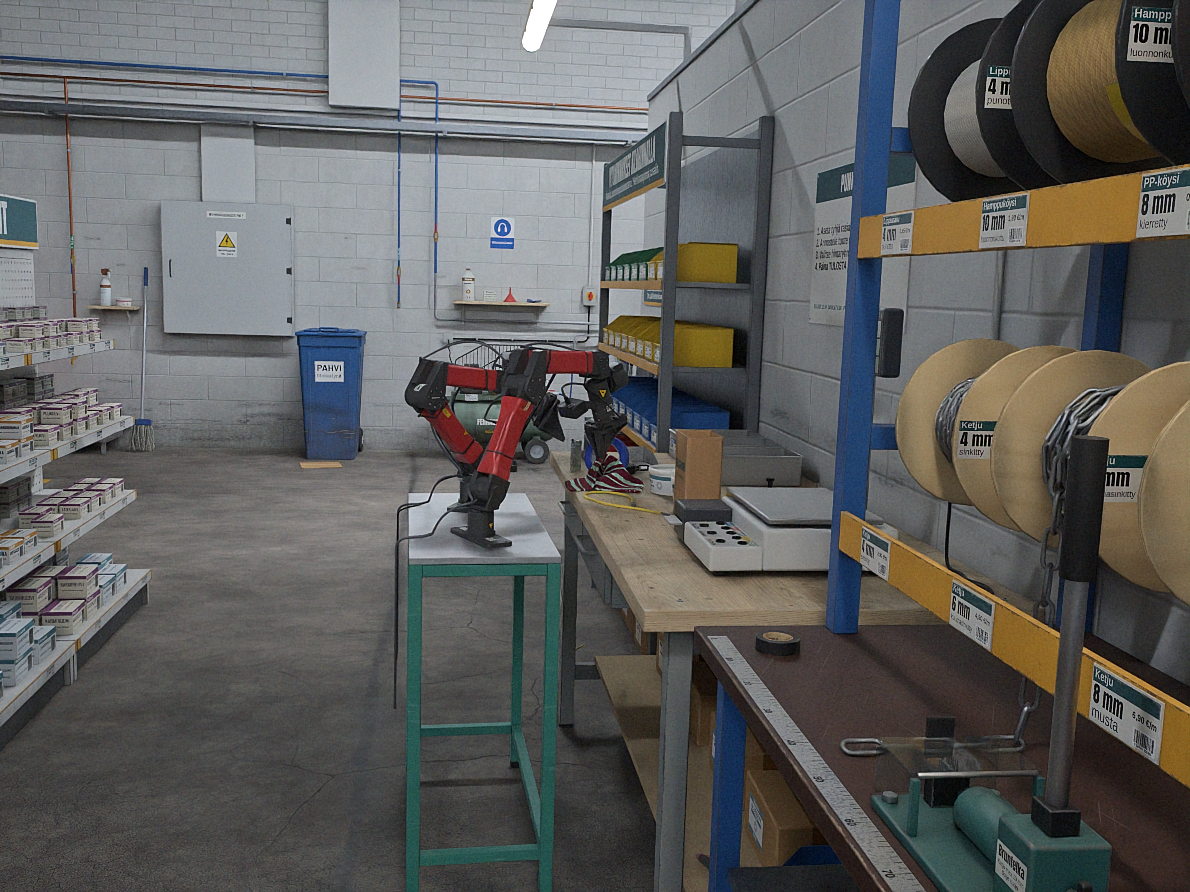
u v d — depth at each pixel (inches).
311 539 247.11
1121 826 45.41
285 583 210.92
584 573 224.98
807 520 82.70
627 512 105.48
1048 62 52.15
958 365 65.74
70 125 354.49
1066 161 52.94
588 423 116.76
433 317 377.02
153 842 113.70
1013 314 82.49
